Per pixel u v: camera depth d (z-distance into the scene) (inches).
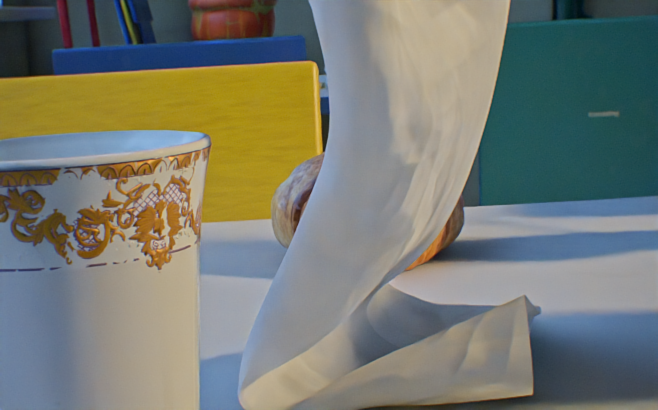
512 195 84.67
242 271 29.69
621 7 166.79
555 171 84.08
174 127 40.48
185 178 14.44
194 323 14.99
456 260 29.55
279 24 166.61
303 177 29.70
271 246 32.62
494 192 84.64
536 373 20.37
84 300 13.89
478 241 31.70
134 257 14.06
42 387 13.99
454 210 29.83
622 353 21.21
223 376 21.20
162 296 14.39
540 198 84.68
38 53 166.72
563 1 163.56
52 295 13.83
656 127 82.97
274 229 30.58
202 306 26.37
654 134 83.12
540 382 19.88
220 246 33.03
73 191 13.61
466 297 25.83
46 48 166.66
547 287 26.30
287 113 40.57
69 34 145.25
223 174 40.36
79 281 13.85
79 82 40.57
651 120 82.84
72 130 40.43
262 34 151.43
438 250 29.64
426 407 18.98
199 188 14.84
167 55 81.76
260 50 81.98
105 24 166.39
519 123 83.14
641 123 82.92
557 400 18.96
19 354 13.97
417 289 26.80
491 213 35.70
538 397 19.15
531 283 26.75
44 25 166.33
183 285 14.69
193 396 15.07
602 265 28.11
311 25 166.66
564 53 81.63
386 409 18.99
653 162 83.71
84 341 13.96
